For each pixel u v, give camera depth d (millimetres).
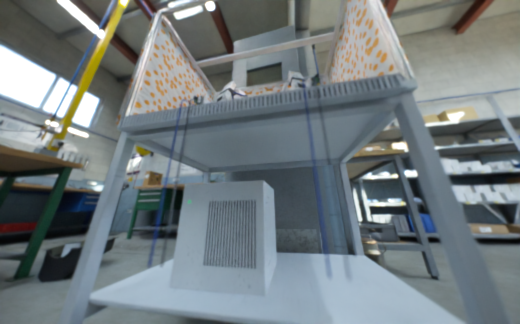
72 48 3520
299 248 954
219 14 2924
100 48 1959
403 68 392
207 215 500
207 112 438
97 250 428
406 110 366
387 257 1393
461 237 273
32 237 1145
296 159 906
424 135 340
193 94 1028
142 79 630
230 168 1011
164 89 790
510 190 1916
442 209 292
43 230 1180
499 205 2177
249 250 441
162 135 518
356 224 769
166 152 695
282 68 1464
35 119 2922
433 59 3103
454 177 2380
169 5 2886
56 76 3317
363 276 506
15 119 2706
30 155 1124
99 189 3793
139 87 614
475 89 2750
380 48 532
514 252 1475
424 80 3002
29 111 2862
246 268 428
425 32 3342
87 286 402
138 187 2728
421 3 2902
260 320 319
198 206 516
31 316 684
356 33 677
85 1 2795
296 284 461
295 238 977
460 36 3138
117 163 497
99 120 3909
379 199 2519
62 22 3099
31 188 2518
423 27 3293
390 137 2690
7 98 2648
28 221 2752
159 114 477
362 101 396
